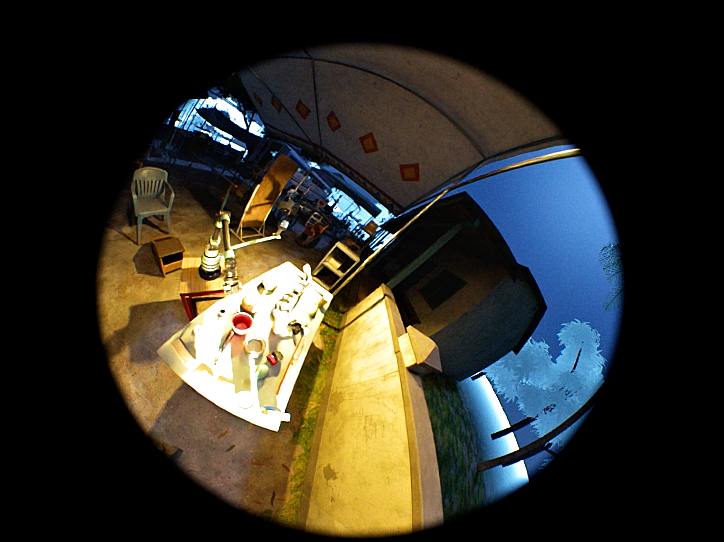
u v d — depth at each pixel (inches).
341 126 45.68
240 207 83.51
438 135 27.39
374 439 16.30
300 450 17.96
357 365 43.14
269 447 13.70
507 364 175.30
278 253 89.69
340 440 19.80
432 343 31.53
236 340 16.64
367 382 33.48
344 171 110.25
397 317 52.78
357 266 219.66
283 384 16.45
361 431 19.89
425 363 25.47
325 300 40.82
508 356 184.30
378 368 34.99
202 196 45.06
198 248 35.24
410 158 53.18
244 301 20.79
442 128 22.45
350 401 31.14
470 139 19.35
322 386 45.85
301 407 32.48
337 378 45.10
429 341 32.12
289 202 111.71
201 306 28.05
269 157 152.72
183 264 15.28
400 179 77.88
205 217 44.40
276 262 81.46
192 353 8.58
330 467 12.03
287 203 112.08
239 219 74.06
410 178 70.45
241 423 14.92
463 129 16.93
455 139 24.52
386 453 11.89
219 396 8.08
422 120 23.10
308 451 18.87
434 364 27.74
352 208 862.66
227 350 14.12
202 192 45.68
